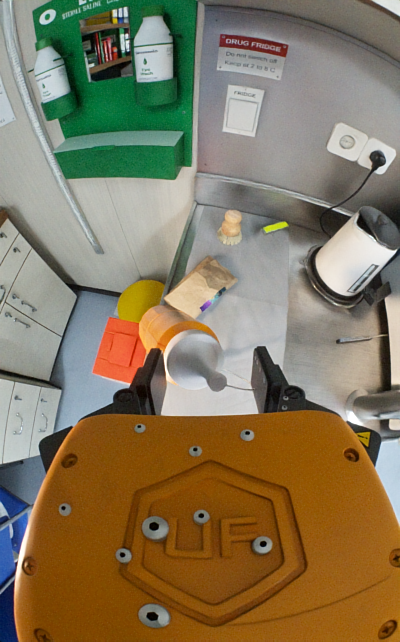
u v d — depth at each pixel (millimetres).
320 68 212
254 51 211
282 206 570
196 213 608
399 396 307
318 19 94
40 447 70
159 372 127
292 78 253
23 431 787
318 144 383
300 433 60
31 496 919
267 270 553
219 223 598
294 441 58
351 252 410
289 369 469
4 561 276
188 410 427
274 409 102
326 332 506
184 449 56
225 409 432
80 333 1363
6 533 386
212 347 152
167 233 806
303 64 216
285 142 404
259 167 487
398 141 288
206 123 393
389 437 418
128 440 58
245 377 457
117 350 567
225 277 517
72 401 1206
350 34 106
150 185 598
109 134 404
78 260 1087
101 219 765
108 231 833
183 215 706
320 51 175
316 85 252
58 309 1179
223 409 431
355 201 497
